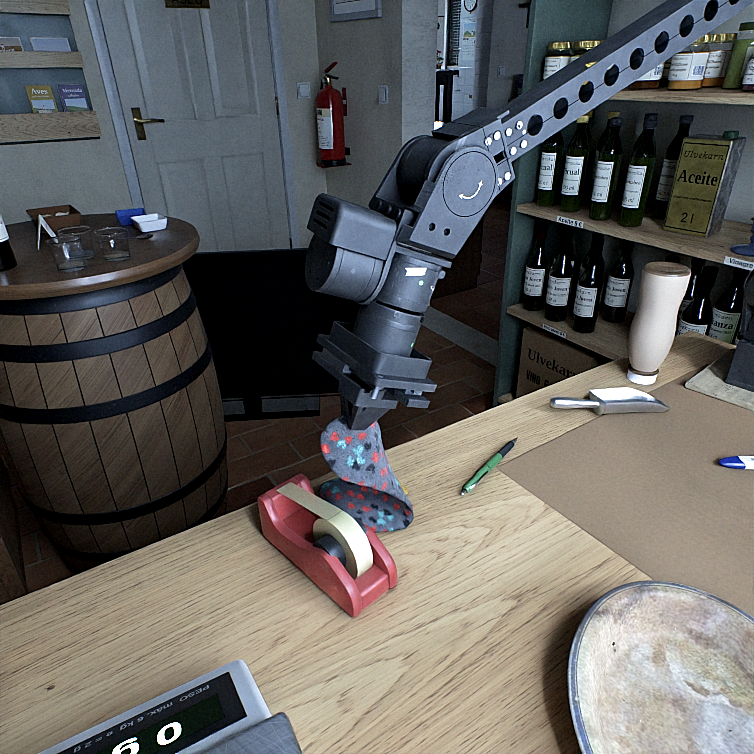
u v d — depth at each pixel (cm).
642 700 45.4
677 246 150.0
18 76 268.2
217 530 63.4
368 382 49.5
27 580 169.7
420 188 46.4
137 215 154.8
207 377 157.6
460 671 48.5
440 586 56.0
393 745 43.6
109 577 58.2
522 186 190.5
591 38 181.0
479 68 513.8
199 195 331.6
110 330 130.7
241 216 349.2
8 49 261.5
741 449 73.9
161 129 307.9
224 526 63.9
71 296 125.1
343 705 46.2
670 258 158.6
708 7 54.5
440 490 68.2
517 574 57.1
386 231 45.4
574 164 174.2
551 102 48.2
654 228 162.8
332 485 65.0
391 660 49.4
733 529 61.9
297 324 229.8
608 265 205.8
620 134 188.7
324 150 324.8
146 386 138.9
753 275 78.1
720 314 163.2
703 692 45.9
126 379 135.4
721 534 61.3
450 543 60.9
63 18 268.6
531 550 59.8
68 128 279.9
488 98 516.5
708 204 149.9
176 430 148.4
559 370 201.9
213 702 40.2
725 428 77.9
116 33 282.0
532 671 48.4
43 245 140.3
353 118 322.0
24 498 153.6
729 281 172.6
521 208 191.1
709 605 48.9
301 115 343.7
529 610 53.5
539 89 49.3
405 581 56.6
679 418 80.2
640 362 86.7
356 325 51.5
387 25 275.5
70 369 129.8
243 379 240.0
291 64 329.4
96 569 59.1
